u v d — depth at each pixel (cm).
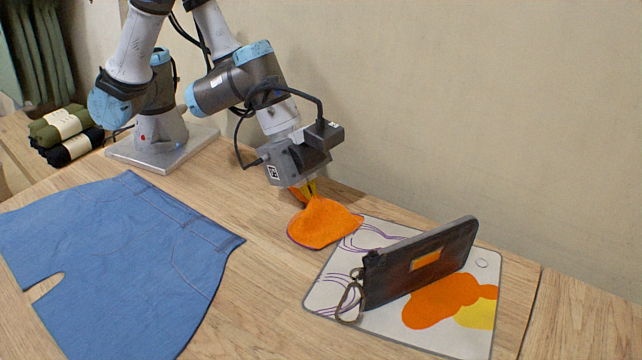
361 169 81.6
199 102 59.1
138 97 63.0
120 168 75.9
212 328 45.8
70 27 119.0
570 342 42.9
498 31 52.9
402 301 50.3
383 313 48.6
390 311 48.9
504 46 53.5
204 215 64.1
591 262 58.6
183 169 76.3
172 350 42.1
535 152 57.9
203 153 81.8
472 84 59.6
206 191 70.3
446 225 47.4
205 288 50.7
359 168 81.8
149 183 71.3
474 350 43.3
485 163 64.4
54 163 96.7
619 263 55.0
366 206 68.1
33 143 106.5
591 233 56.7
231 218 64.1
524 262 56.4
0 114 295.2
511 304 49.4
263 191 70.9
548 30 48.1
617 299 48.4
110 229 59.3
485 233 70.4
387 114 71.9
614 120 47.2
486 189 66.4
